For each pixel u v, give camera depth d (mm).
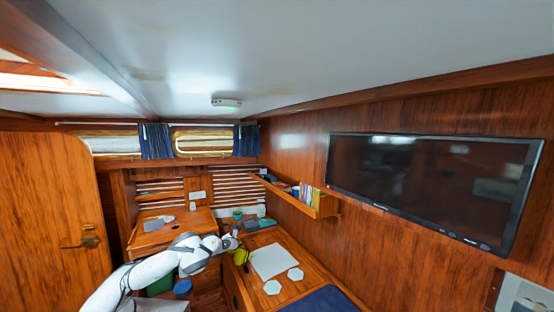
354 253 1062
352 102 510
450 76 320
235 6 152
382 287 925
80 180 979
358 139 555
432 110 445
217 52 247
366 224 977
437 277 718
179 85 440
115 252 1413
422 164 415
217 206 1982
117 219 1377
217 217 1990
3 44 193
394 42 211
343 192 623
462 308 659
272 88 466
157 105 759
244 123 1366
